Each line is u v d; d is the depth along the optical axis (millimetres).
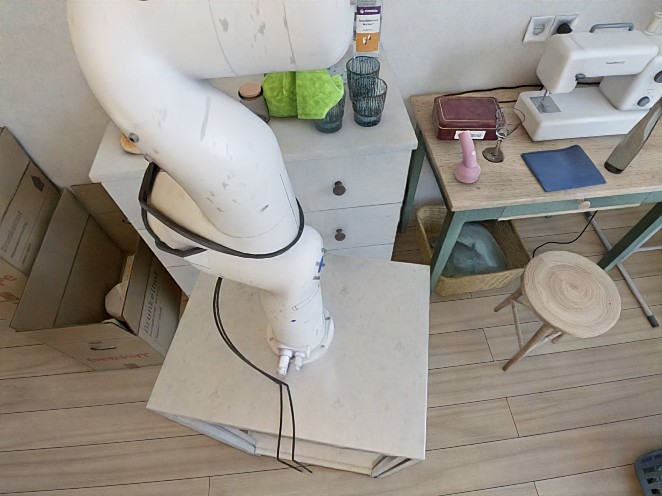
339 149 873
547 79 1049
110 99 214
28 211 1303
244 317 724
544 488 1260
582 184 1051
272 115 944
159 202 355
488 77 1307
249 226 320
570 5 1120
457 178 1073
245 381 655
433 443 1357
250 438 1175
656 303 1632
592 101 1148
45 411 1455
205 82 266
